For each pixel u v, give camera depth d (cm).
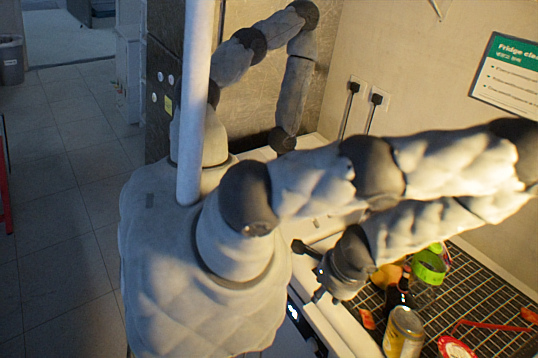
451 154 56.4
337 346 103.9
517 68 126.0
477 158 56.0
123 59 324.2
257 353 145.4
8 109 355.2
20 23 403.7
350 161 59.0
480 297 117.1
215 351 82.3
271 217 62.5
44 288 207.0
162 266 75.0
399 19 155.9
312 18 107.6
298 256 122.8
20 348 183.6
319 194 59.5
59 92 386.9
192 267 74.6
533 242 131.3
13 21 401.3
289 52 111.3
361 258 77.2
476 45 134.7
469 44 136.4
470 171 55.8
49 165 289.5
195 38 71.3
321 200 59.7
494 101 132.2
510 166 55.2
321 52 174.9
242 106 164.8
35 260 220.7
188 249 76.5
